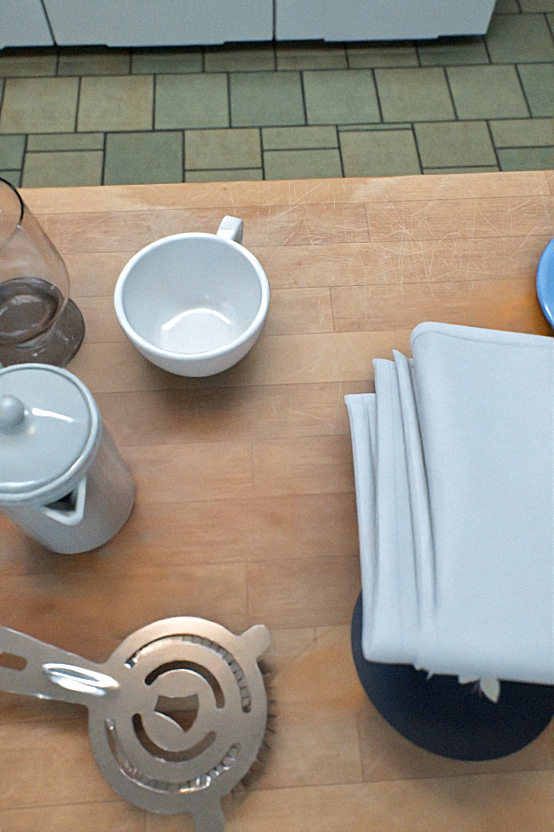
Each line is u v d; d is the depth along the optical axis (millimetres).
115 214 531
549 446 352
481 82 1871
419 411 404
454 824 353
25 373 340
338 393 464
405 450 366
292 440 448
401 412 396
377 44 1936
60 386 336
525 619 272
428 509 324
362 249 520
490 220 535
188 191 543
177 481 434
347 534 420
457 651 262
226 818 352
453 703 317
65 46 1908
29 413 321
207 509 426
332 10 1795
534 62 1915
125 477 399
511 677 265
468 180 553
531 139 1778
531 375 398
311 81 1862
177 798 334
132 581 405
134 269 440
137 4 1748
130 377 467
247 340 415
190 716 373
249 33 1838
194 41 1849
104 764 340
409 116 1809
